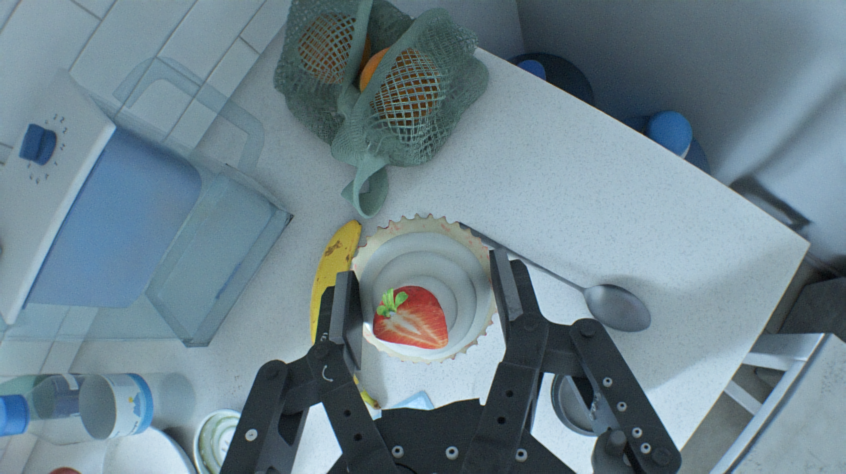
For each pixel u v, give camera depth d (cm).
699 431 107.7
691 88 84.7
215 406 47.2
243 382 46.7
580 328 15.1
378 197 45.5
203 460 44.4
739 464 33.8
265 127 52.3
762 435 33.7
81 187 26.0
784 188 89.3
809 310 94.3
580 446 36.5
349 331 17.1
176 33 44.2
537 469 11.8
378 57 41.2
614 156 40.4
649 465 11.2
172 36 44.0
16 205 27.2
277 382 15.2
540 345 14.8
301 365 16.2
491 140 44.0
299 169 49.7
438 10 43.8
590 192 40.4
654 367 36.1
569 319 38.9
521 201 42.1
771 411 35.3
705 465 105.3
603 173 40.4
